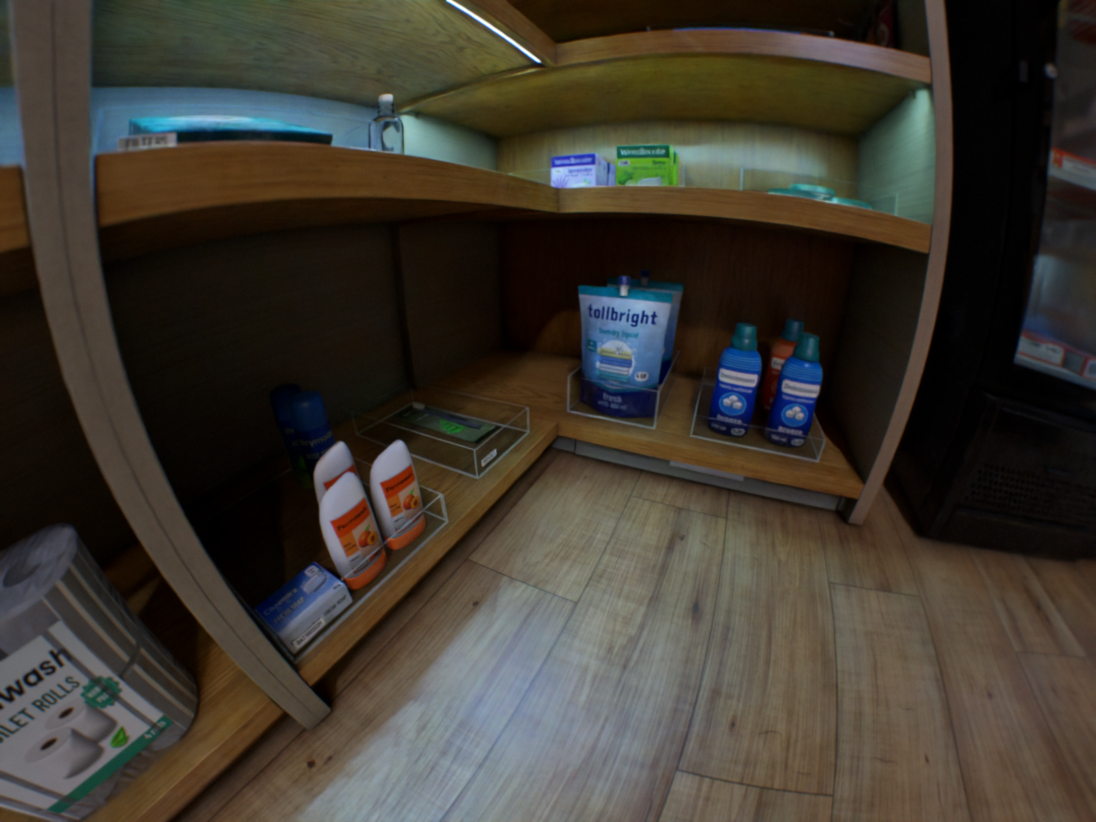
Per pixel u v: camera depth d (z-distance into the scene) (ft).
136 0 0.356
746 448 2.070
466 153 2.821
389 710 1.040
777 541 1.760
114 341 0.412
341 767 0.805
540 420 2.455
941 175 0.932
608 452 2.482
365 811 0.680
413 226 2.537
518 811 0.743
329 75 1.385
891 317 1.551
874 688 0.894
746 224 2.293
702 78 1.590
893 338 1.518
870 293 1.864
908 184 1.222
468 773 0.856
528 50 1.368
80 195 0.283
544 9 1.951
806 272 2.431
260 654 0.739
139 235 0.681
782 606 1.383
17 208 0.196
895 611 1.183
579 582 1.634
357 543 1.152
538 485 2.333
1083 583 0.728
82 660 0.349
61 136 0.214
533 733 0.999
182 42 0.644
